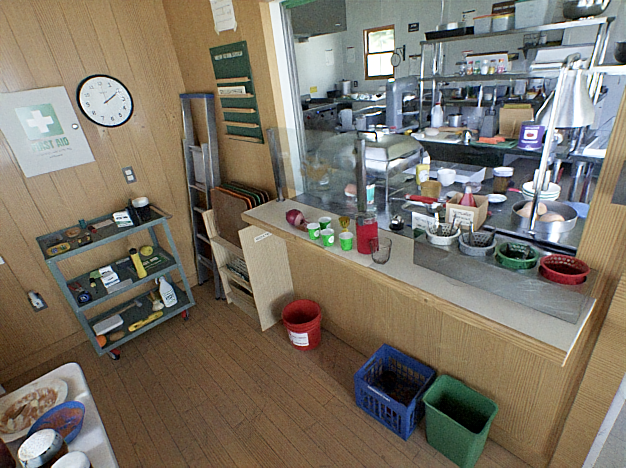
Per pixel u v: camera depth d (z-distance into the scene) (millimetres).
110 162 2312
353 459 1575
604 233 958
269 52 1707
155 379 2121
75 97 2088
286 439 1693
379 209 1785
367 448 1611
